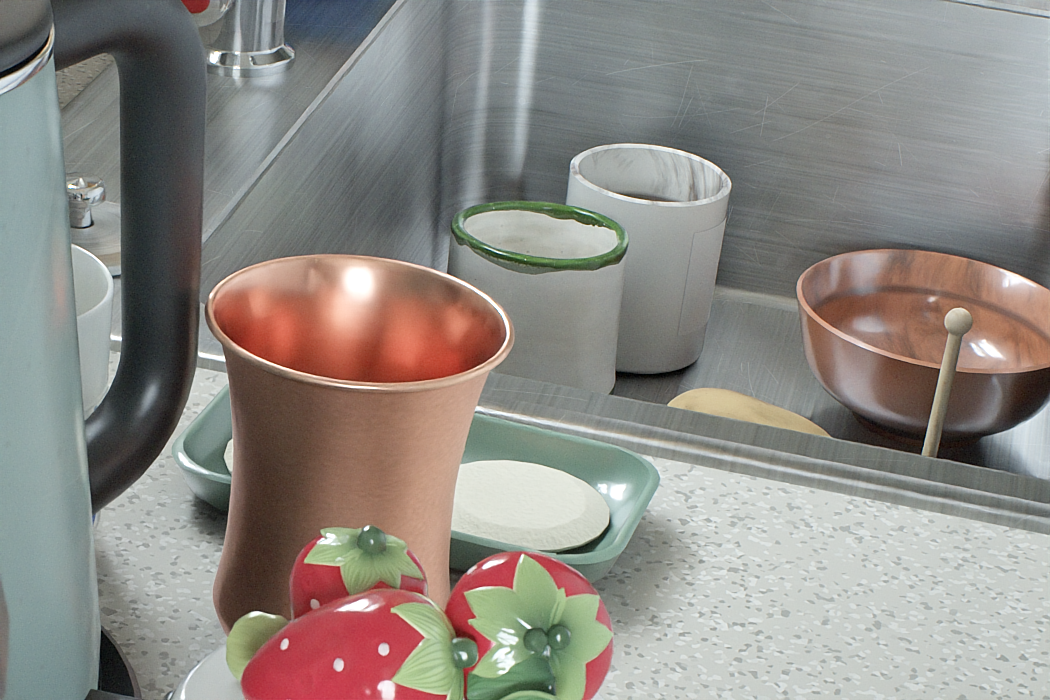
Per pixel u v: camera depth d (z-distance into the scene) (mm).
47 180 661
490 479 909
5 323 655
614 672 834
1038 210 1460
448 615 586
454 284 804
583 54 1500
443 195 1514
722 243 1519
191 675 609
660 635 854
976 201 1469
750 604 874
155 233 770
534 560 583
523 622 577
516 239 1381
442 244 1529
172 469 928
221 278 1118
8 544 677
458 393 759
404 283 812
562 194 1535
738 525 919
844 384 1361
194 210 771
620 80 1500
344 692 563
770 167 1495
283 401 757
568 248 1380
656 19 1481
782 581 888
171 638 835
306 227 1239
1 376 659
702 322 1434
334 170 1274
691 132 1500
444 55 1471
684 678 834
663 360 1428
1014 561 910
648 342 1421
